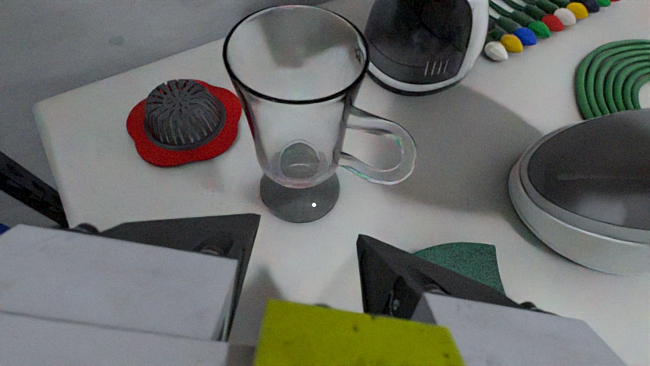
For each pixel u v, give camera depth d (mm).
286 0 438
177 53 407
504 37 402
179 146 303
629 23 458
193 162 304
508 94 373
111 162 299
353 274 262
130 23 351
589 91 372
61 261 57
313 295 252
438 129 342
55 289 52
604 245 240
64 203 279
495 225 290
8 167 383
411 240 279
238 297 101
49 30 315
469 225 289
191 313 54
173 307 54
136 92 342
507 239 284
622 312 259
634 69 398
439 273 100
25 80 335
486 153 330
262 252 266
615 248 237
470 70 390
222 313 60
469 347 62
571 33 438
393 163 317
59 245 60
